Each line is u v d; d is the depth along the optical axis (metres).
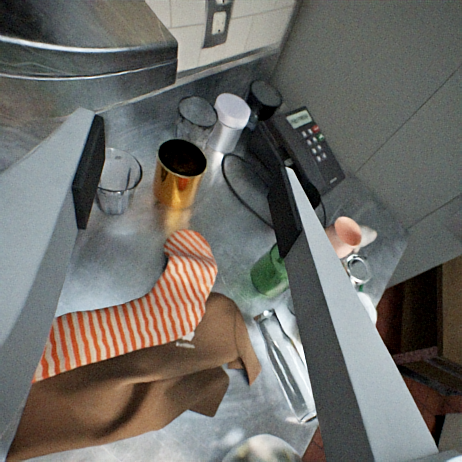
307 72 0.805
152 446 0.399
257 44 0.682
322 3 0.693
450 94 0.674
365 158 0.887
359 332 0.075
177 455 0.409
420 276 2.053
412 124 0.759
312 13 0.712
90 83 0.276
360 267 0.440
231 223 0.589
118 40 0.280
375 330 0.078
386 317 1.984
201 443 0.429
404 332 1.779
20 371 0.050
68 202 0.065
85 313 0.407
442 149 0.761
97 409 0.369
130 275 0.465
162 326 0.446
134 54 0.289
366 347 0.073
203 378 0.451
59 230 0.060
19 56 0.240
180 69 0.543
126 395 0.393
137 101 0.469
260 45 0.695
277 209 0.107
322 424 0.074
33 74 0.250
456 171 0.778
